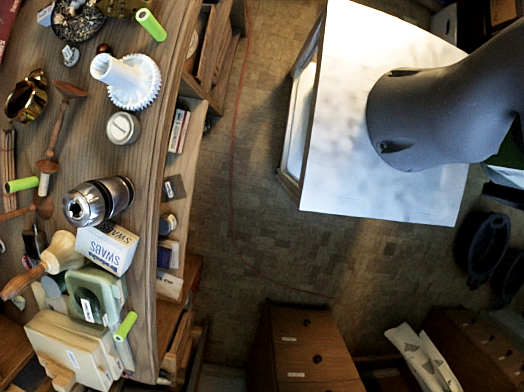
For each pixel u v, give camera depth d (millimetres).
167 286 674
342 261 1127
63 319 325
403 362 1339
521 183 530
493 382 642
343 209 484
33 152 285
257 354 1023
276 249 1086
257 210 1039
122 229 320
